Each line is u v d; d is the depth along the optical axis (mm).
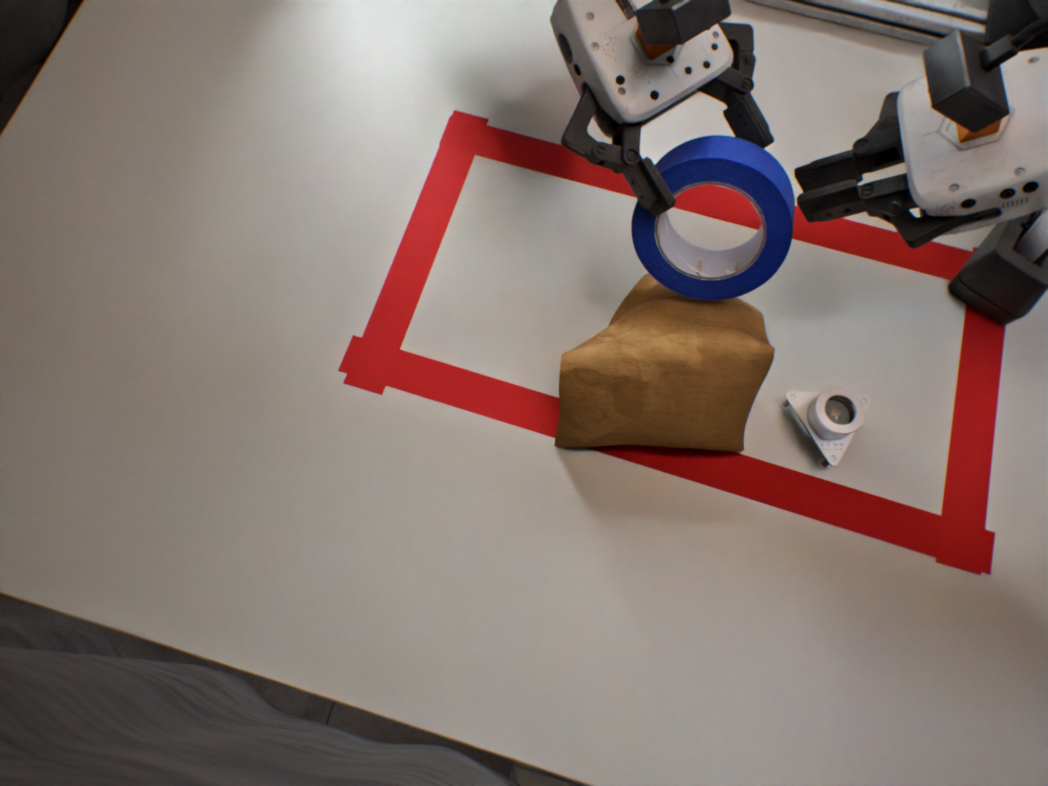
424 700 622
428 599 647
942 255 757
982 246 723
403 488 676
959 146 526
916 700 629
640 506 674
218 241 748
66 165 772
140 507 667
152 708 417
